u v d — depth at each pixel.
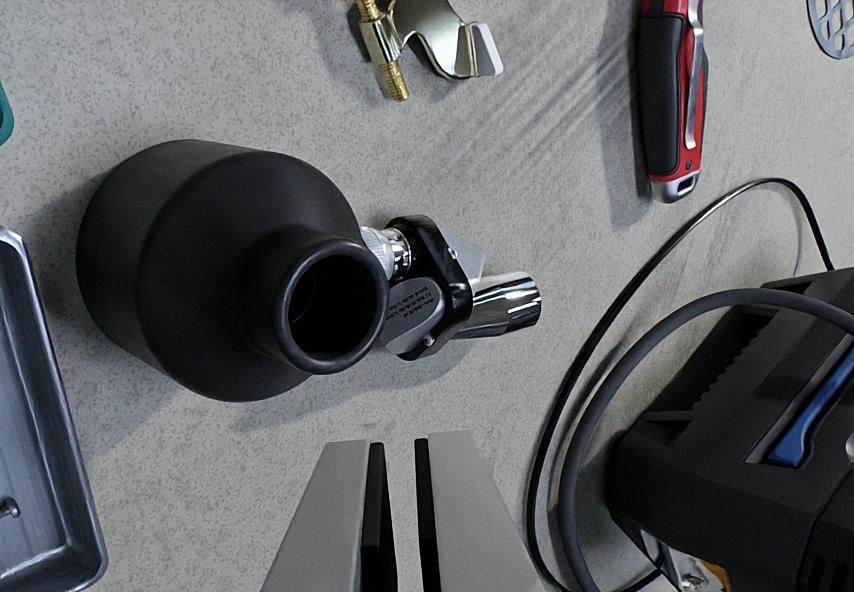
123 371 0.274
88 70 0.247
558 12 0.364
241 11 0.273
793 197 0.528
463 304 0.308
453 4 0.327
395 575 0.126
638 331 0.453
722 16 0.440
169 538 0.298
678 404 0.494
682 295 0.472
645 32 0.391
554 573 0.451
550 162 0.381
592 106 0.391
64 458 0.253
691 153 0.415
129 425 0.279
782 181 0.504
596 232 0.412
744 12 0.452
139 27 0.254
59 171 0.248
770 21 0.470
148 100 0.260
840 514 0.377
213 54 0.270
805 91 0.510
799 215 0.538
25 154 0.241
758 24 0.463
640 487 0.425
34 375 0.249
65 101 0.245
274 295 0.210
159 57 0.260
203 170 0.229
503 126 0.358
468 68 0.332
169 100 0.265
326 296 0.247
